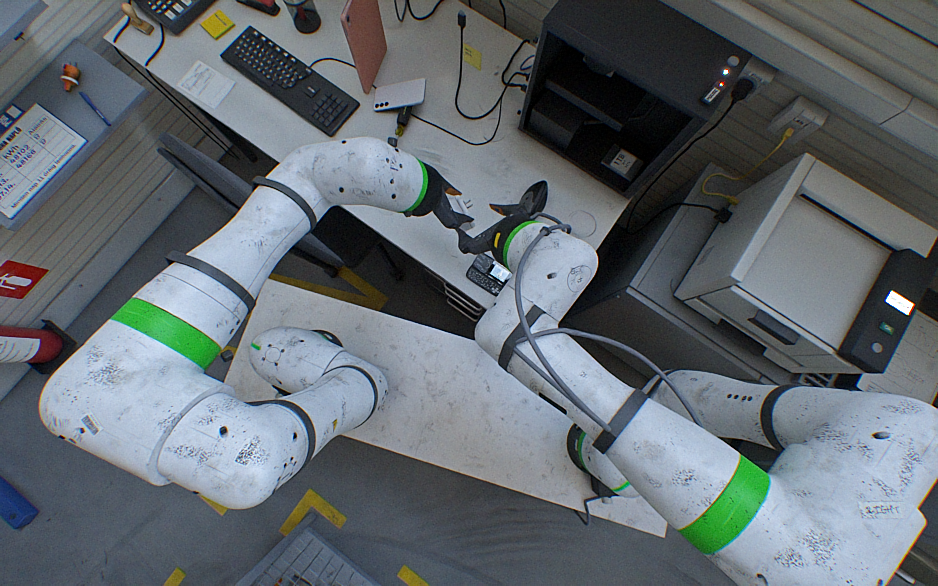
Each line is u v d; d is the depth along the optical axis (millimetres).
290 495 1650
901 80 803
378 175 577
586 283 591
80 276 1684
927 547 940
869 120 861
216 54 1185
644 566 1603
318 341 861
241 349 1071
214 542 1618
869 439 429
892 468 411
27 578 1593
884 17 745
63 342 1665
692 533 449
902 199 997
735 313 941
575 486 1009
